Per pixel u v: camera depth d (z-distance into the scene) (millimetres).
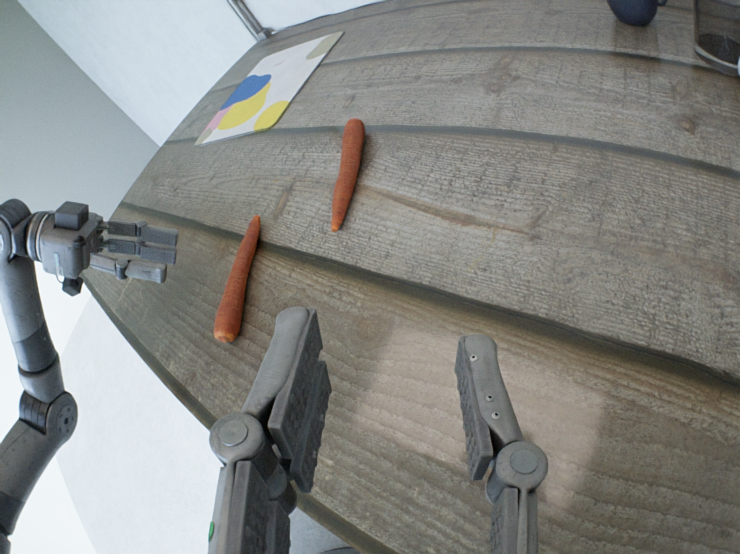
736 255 211
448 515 229
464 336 131
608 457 202
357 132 454
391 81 530
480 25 524
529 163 348
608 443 206
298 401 106
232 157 627
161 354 450
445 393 278
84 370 2010
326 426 305
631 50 363
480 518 219
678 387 198
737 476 143
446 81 474
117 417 1623
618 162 303
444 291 322
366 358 322
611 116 331
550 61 412
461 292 314
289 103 633
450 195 371
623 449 199
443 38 544
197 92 1651
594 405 224
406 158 426
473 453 100
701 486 156
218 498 76
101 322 2168
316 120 560
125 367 1784
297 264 415
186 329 449
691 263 231
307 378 115
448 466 248
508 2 537
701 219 240
